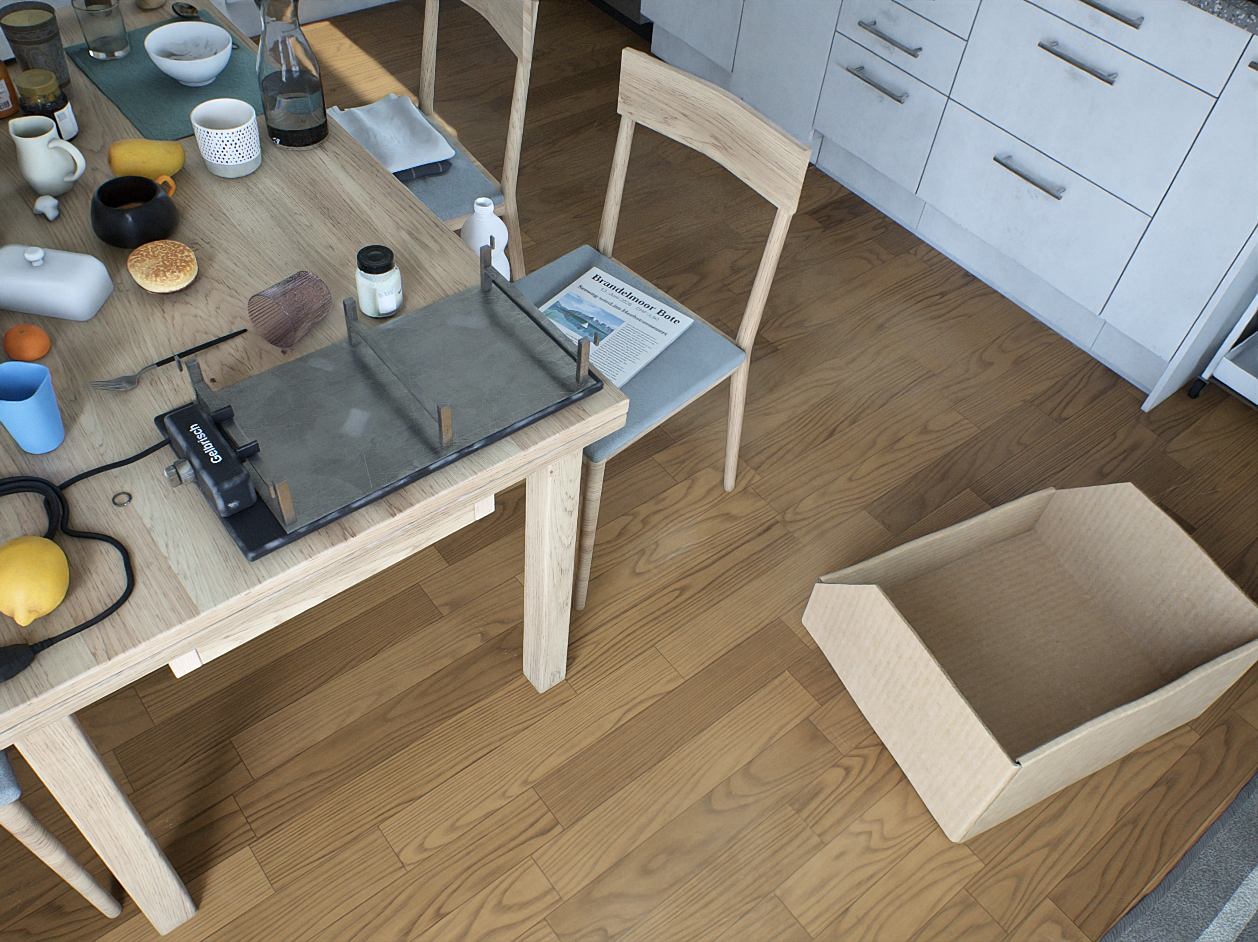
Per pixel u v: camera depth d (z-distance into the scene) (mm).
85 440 1274
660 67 1798
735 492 2305
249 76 1846
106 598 1132
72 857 1473
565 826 1779
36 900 1630
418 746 1851
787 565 2185
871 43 2763
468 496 1311
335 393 1326
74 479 1225
